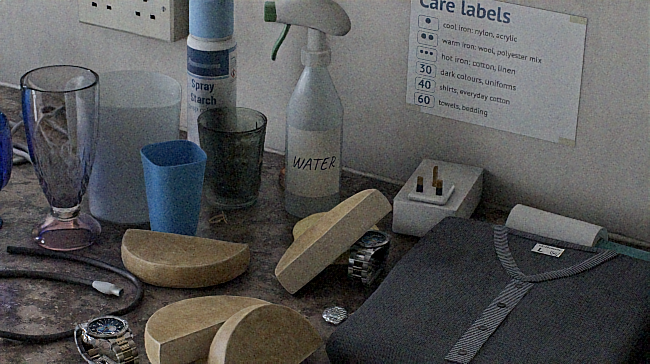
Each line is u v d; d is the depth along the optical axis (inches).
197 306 60.16
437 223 69.67
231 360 56.89
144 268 65.68
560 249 65.79
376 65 74.32
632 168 69.71
